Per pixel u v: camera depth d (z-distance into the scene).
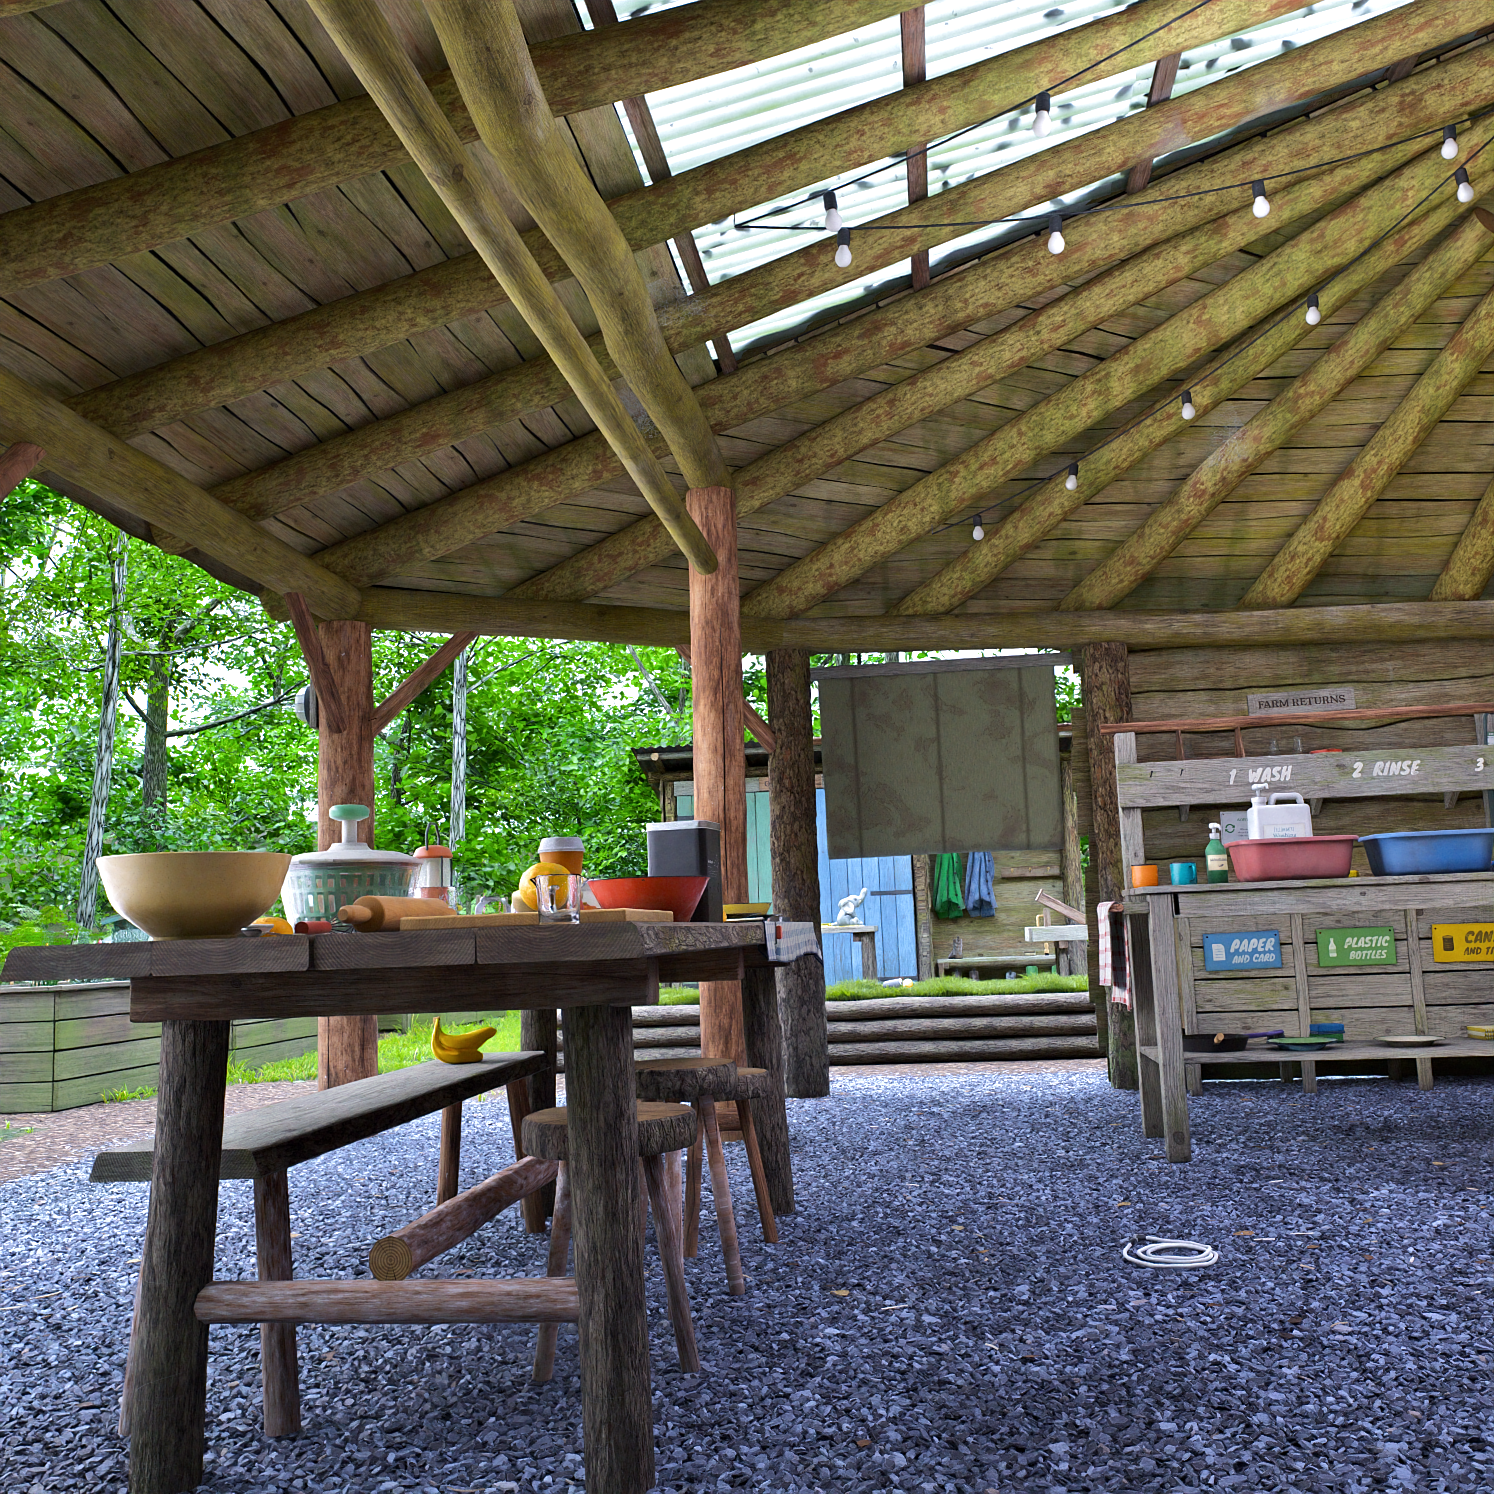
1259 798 4.775
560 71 3.177
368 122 3.215
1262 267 4.938
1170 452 5.897
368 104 3.216
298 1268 3.351
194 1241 2.037
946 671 6.763
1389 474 5.686
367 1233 3.725
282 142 3.234
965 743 6.708
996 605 6.833
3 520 21.709
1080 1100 5.867
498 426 5.255
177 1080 2.064
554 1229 2.436
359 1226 3.829
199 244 3.755
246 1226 3.914
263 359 4.072
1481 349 5.155
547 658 27.233
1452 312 5.207
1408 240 4.798
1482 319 5.084
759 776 12.039
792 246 4.540
